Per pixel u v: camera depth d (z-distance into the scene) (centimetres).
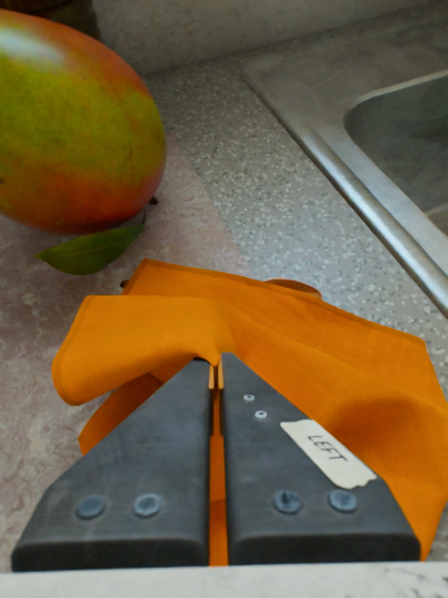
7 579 5.2
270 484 7.0
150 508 6.4
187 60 38.3
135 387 20.1
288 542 6.1
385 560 6.2
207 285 23.1
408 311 22.5
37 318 23.1
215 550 16.1
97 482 7.1
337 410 16.7
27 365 21.5
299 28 40.1
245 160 30.2
